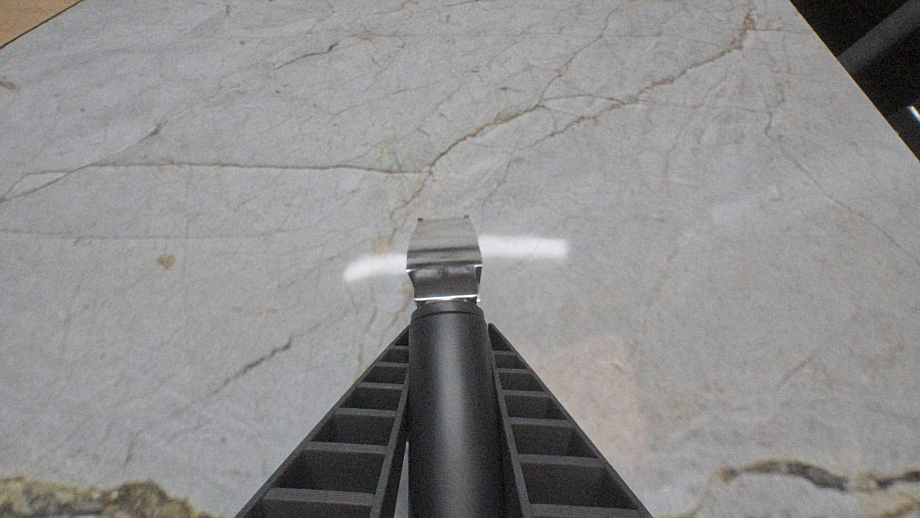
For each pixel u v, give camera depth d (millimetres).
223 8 236
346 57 211
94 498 124
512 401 83
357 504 52
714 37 204
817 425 123
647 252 152
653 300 144
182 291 155
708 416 126
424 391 73
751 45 200
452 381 72
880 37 404
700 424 125
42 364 144
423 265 98
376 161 179
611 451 123
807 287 143
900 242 149
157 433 132
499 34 213
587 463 62
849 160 166
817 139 172
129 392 138
